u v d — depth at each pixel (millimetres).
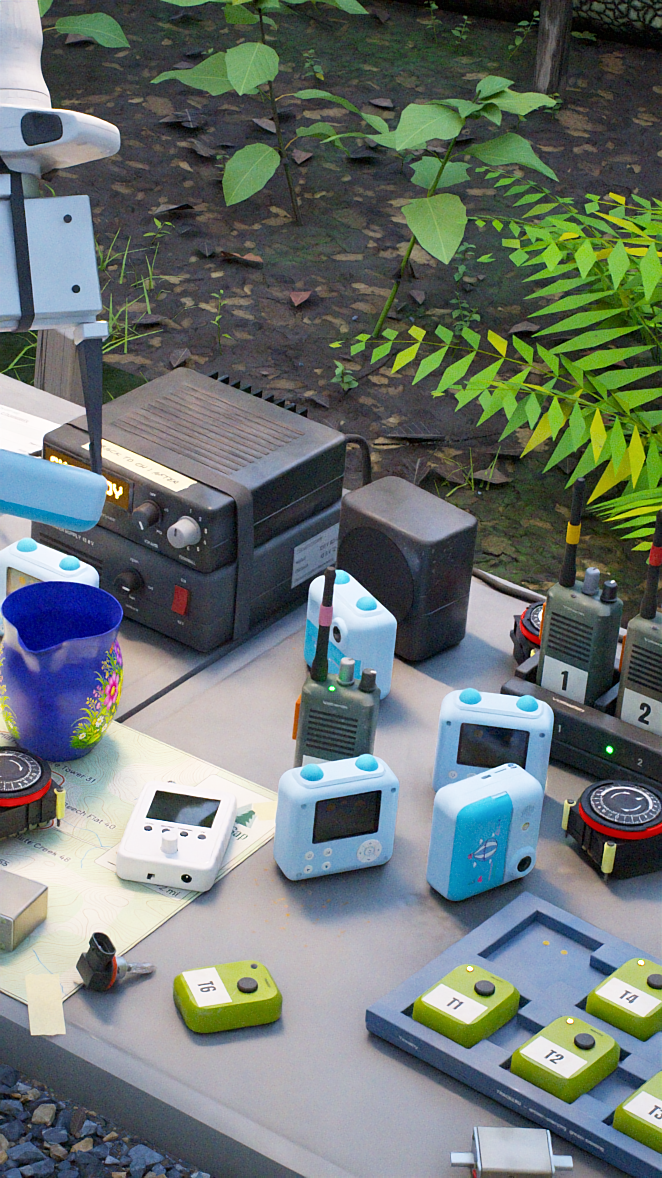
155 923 2322
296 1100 2163
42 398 3028
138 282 5008
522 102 4712
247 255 5111
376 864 2397
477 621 2731
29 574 2592
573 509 2493
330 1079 2185
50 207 2210
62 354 4061
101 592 2492
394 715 2592
